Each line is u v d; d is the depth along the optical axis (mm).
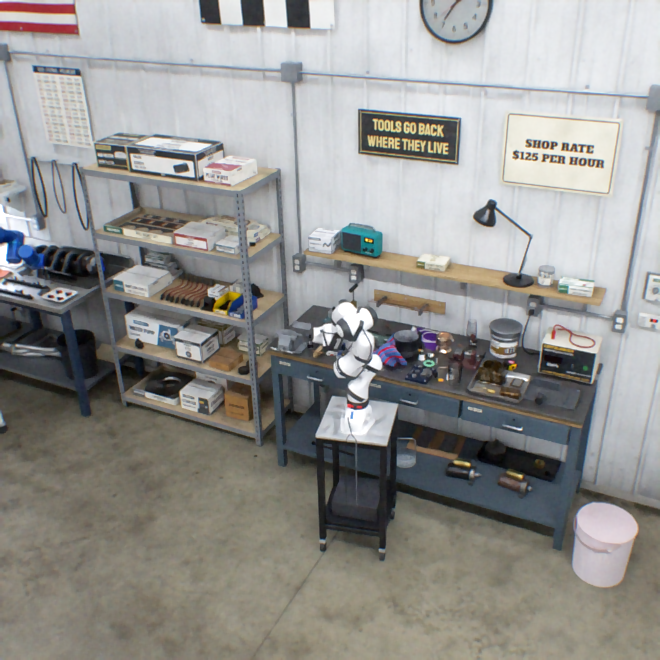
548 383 4174
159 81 4955
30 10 5121
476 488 4620
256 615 4040
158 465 5163
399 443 5027
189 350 5276
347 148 4571
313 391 5553
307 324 4872
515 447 4984
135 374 6198
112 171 4844
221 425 5406
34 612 4087
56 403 5849
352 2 4168
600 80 3794
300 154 4722
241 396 5356
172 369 6002
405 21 4071
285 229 5031
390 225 4672
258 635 3928
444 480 4691
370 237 4584
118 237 5039
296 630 3951
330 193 4737
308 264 5030
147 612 4072
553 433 4035
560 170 4052
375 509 4282
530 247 4338
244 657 3813
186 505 4806
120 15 4865
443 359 4508
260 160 4880
